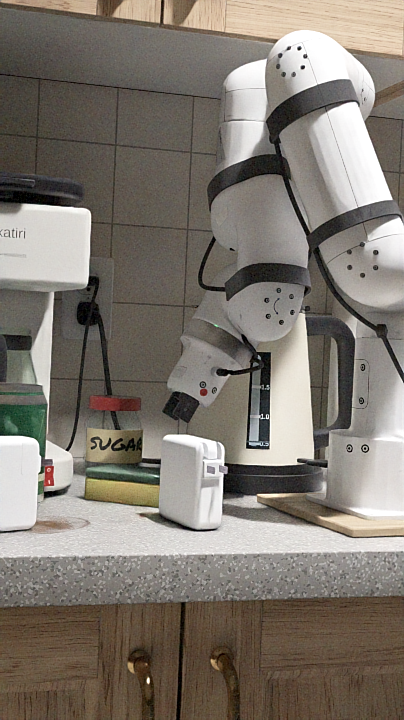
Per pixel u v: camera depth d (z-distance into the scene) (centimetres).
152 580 84.8
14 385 103.8
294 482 119.9
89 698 88.2
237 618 91.3
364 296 97.5
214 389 110.4
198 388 109.7
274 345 121.0
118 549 86.0
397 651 95.8
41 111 142.1
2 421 98.0
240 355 111.4
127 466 113.6
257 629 91.8
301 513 104.3
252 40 118.9
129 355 146.7
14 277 108.6
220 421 120.8
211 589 86.3
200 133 148.5
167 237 147.7
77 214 110.6
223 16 116.1
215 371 109.0
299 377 122.8
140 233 146.6
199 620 90.3
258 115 110.5
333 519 99.9
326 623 93.7
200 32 116.7
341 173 96.3
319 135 97.1
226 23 116.2
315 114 97.3
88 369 145.2
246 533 95.5
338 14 119.9
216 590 86.4
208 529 96.4
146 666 87.3
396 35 122.1
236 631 91.3
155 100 146.5
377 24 121.3
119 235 145.7
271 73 100.1
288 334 121.9
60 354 144.0
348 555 89.7
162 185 147.2
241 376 120.5
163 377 148.2
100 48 124.9
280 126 99.4
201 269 117.6
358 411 106.5
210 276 149.7
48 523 95.6
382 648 95.3
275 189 107.2
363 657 94.8
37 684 86.6
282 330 108.4
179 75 136.2
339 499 105.2
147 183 146.6
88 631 87.6
